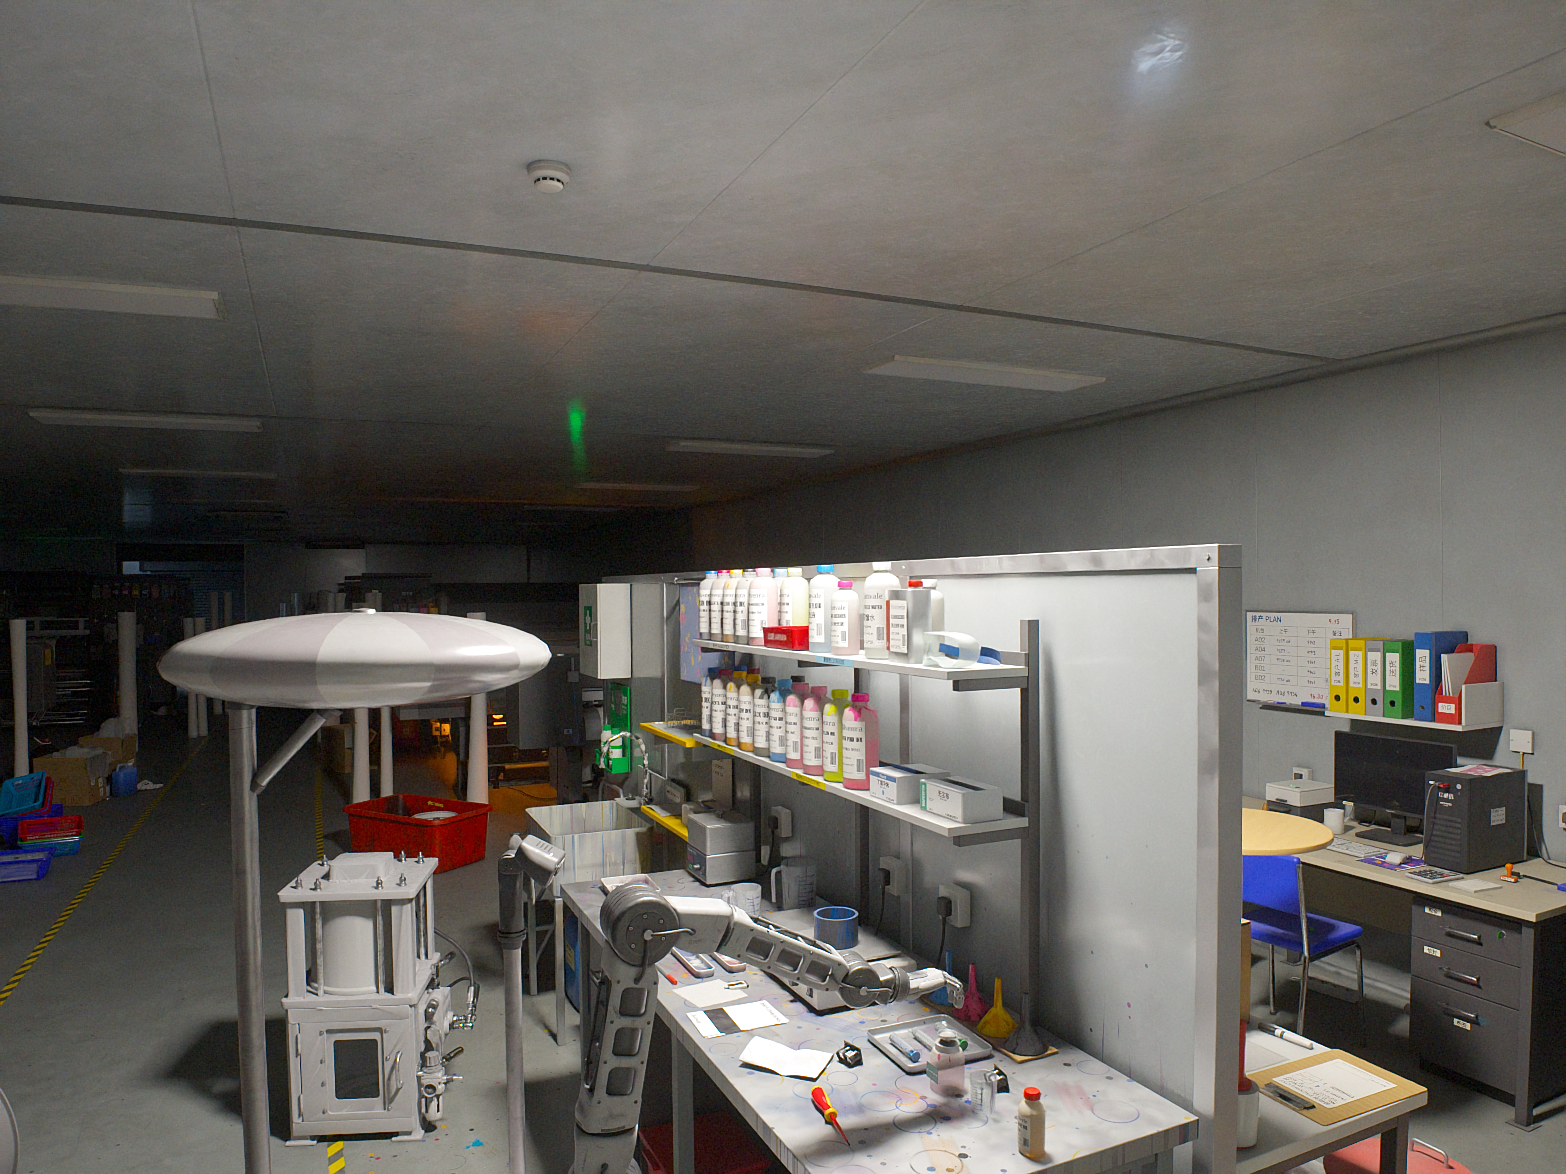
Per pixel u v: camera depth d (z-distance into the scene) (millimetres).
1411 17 1783
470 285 3434
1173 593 1869
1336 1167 2359
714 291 3550
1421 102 2111
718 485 10245
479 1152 3267
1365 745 4338
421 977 3508
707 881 3250
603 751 4490
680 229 2927
